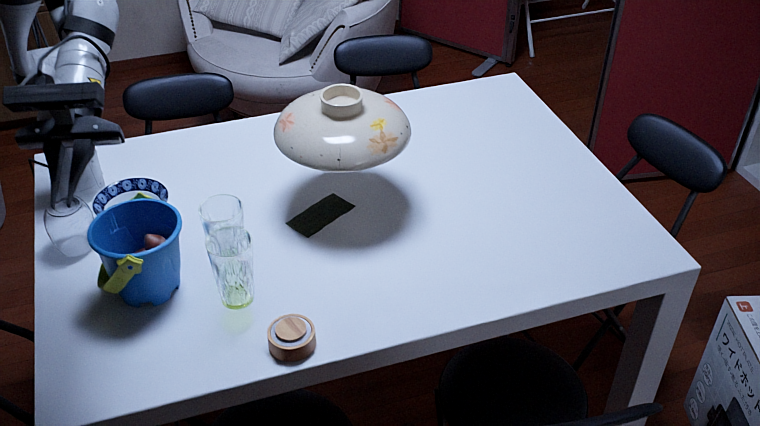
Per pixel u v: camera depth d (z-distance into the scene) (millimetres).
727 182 2890
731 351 1833
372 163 1461
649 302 1583
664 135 1935
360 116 1504
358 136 1465
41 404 1254
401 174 1738
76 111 1096
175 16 3454
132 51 3487
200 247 1547
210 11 2891
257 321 1395
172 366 1315
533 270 1500
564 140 1844
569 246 1553
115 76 3481
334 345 1352
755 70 2654
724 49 2580
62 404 1255
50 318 1399
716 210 2763
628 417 1257
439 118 1917
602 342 2286
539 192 1689
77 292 1450
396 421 2071
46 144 1084
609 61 2534
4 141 3081
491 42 3535
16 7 1353
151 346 1349
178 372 1305
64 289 1456
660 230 1592
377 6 2683
